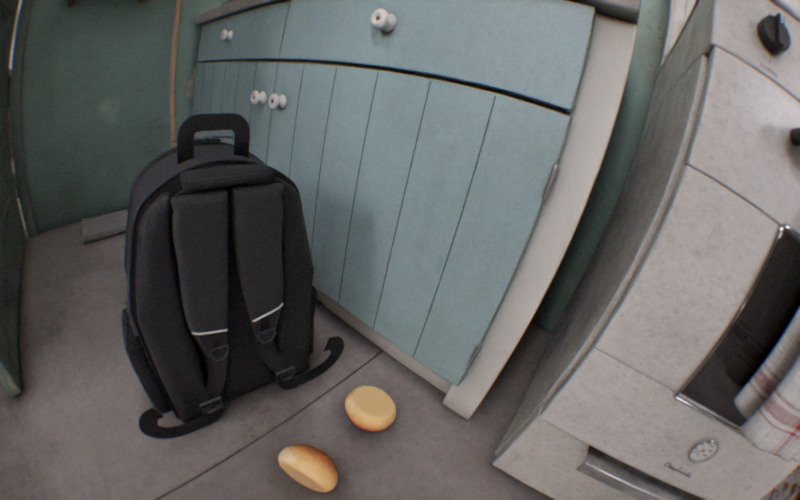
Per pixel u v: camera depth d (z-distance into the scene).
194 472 0.360
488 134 0.410
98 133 0.785
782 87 0.107
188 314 0.340
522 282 0.457
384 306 0.620
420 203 0.508
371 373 0.667
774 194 0.143
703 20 0.167
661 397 0.256
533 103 0.377
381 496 0.420
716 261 0.201
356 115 0.538
